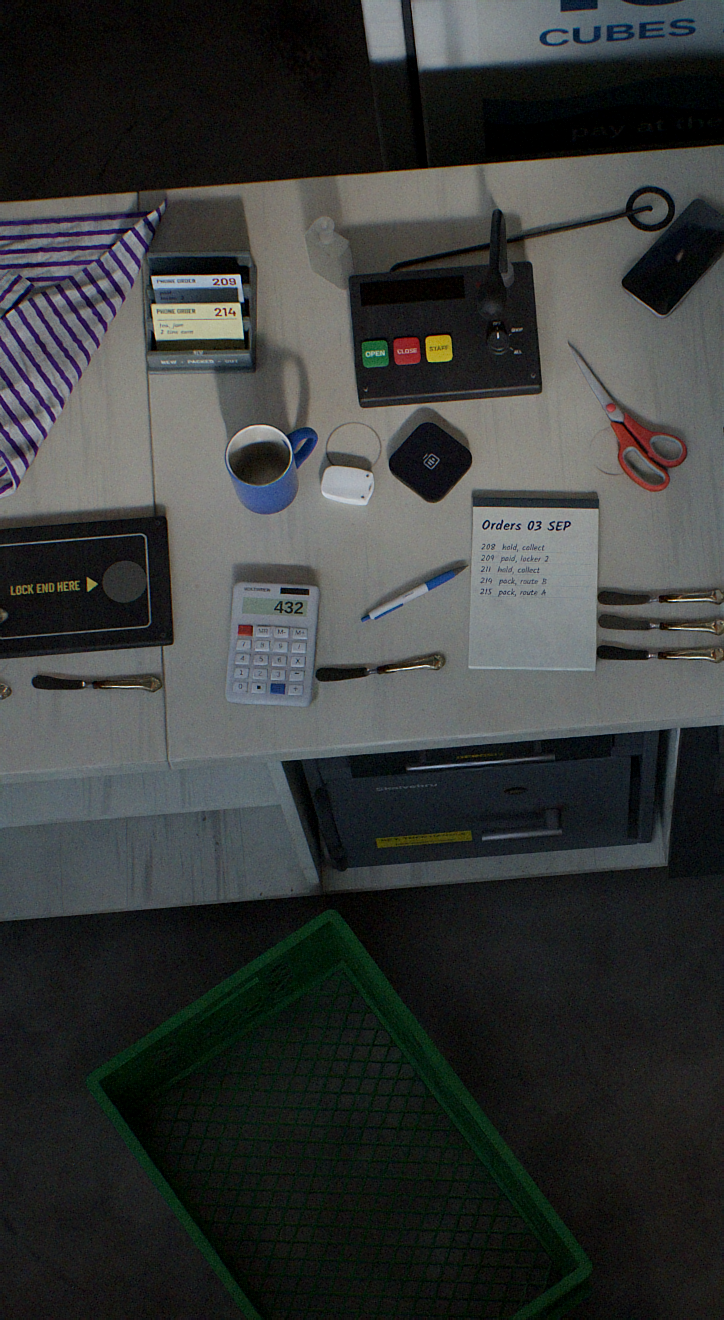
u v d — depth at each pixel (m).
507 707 3.704
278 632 3.711
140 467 3.788
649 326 3.833
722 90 4.181
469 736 3.696
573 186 3.884
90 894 4.475
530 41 4.017
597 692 3.708
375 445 3.794
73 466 3.789
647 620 3.732
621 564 3.751
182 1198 4.469
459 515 3.769
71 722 3.703
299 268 3.857
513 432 3.797
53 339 3.826
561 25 3.985
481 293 3.399
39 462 3.791
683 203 3.877
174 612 3.739
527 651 3.714
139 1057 4.309
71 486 3.782
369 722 3.700
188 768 3.721
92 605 3.727
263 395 3.812
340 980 4.554
